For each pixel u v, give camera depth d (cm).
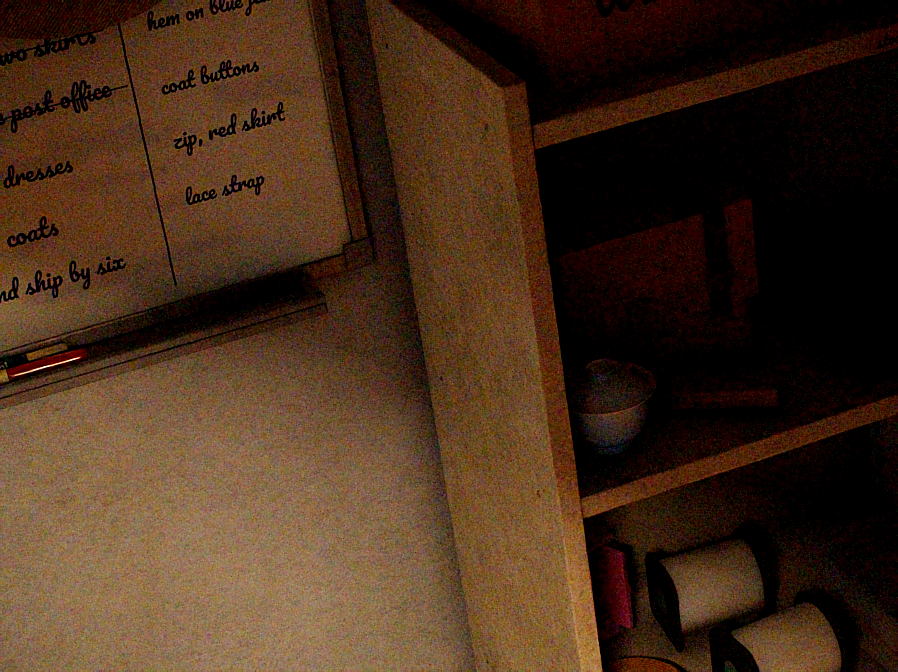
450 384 202.8
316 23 194.2
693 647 217.3
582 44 166.4
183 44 190.8
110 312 198.9
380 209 205.8
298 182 200.5
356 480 217.5
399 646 228.2
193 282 200.8
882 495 233.9
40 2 181.8
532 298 169.1
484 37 177.0
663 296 189.4
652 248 186.8
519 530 193.5
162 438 207.3
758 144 214.0
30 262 194.0
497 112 163.1
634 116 166.1
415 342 213.4
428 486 221.1
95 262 196.3
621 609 217.4
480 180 173.0
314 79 196.8
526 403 178.9
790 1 172.9
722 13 170.7
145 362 195.3
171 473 209.3
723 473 229.7
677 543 231.4
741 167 214.3
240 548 215.8
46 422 202.0
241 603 218.6
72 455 204.5
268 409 210.3
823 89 214.1
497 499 198.1
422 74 180.7
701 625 216.4
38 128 189.0
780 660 201.8
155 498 209.8
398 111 192.1
